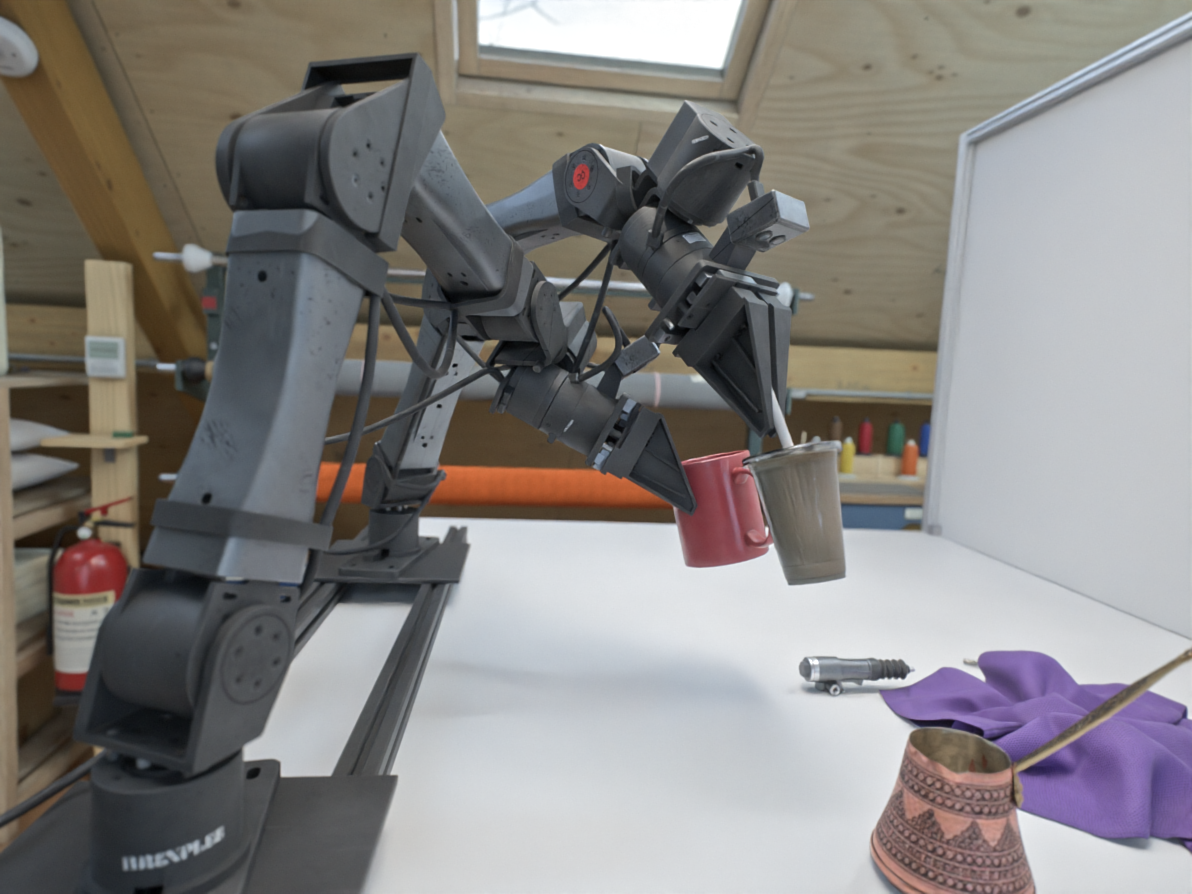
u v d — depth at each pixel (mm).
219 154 420
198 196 2108
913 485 2526
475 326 660
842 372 2764
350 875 394
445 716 647
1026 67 1874
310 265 397
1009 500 1296
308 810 447
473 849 475
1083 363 1140
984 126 1383
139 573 378
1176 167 998
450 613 907
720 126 570
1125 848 514
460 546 1086
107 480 1996
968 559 1312
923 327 2734
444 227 528
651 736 628
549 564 1148
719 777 570
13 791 1874
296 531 397
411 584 1016
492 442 3312
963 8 1741
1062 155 1206
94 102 1746
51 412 2987
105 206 1846
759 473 531
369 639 814
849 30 1770
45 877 387
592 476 2063
